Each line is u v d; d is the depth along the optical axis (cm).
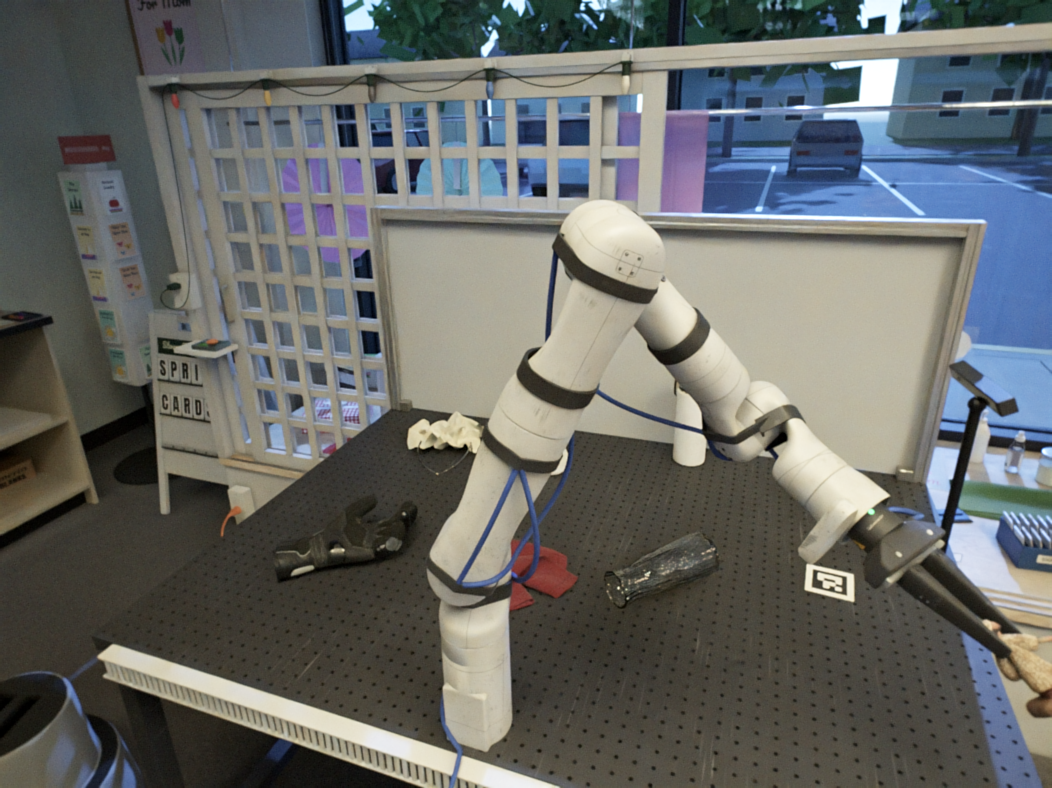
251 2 279.2
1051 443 239.2
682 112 178.0
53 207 327.2
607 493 151.4
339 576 126.1
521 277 171.8
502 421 72.0
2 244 307.7
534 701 98.1
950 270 138.1
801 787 85.0
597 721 94.7
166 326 278.2
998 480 224.0
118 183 293.8
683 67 149.9
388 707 97.7
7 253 310.1
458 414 182.8
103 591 250.0
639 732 92.9
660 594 119.3
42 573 261.1
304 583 124.3
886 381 150.0
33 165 316.6
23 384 295.1
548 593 119.1
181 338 276.9
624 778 86.6
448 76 169.6
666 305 72.9
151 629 114.0
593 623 112.8
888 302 144.2
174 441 288.2
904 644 107.1
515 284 173.0
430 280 181.3
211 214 213.1
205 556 132.8
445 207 172.4
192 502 307.1
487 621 85.2
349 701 98.9
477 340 182.9
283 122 222.1
